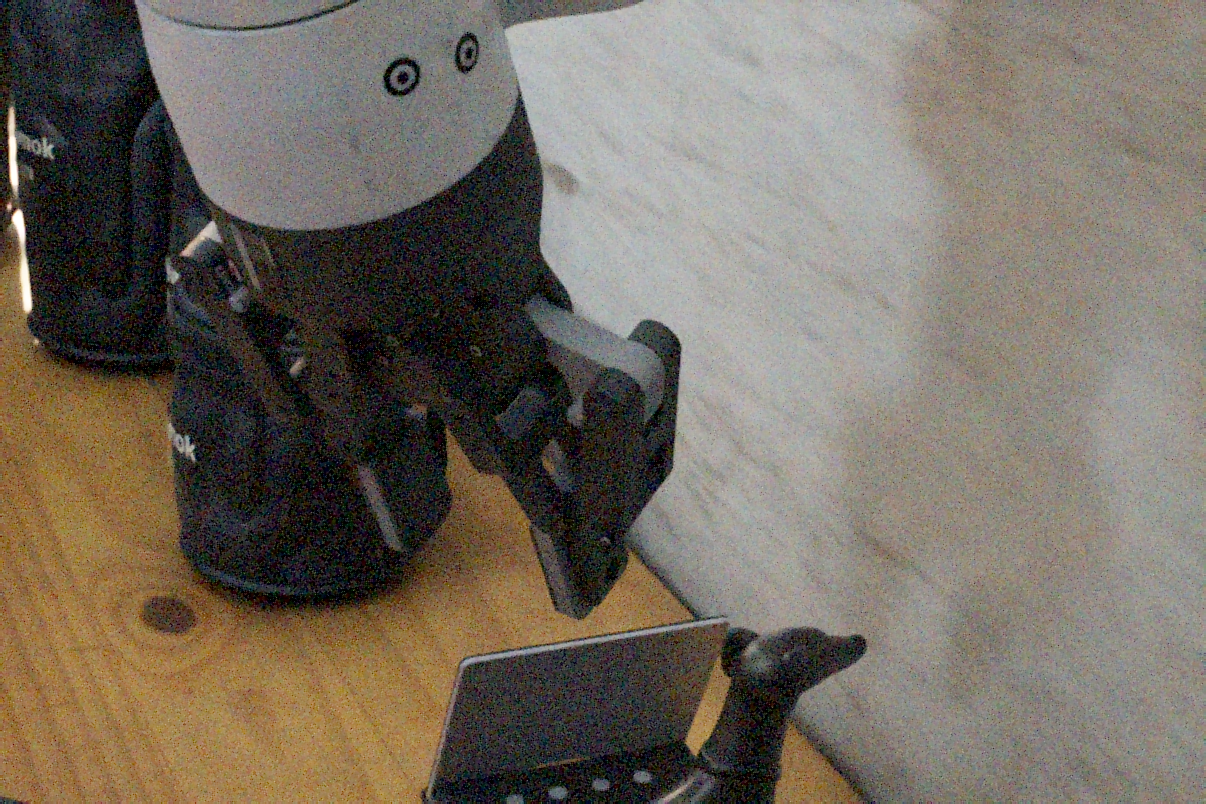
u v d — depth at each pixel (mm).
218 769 751
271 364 614
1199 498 592
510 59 525
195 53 484
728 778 627
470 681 693
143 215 981
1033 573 664
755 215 788
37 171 983
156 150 973
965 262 676
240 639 824
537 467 580
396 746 769
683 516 868
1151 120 591
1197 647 600
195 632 827
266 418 810
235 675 803
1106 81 605
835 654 635
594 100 895
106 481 926
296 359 797
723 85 798
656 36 840
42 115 971
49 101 966
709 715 797
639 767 744
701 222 825
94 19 946
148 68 957
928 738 727
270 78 481
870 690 757
